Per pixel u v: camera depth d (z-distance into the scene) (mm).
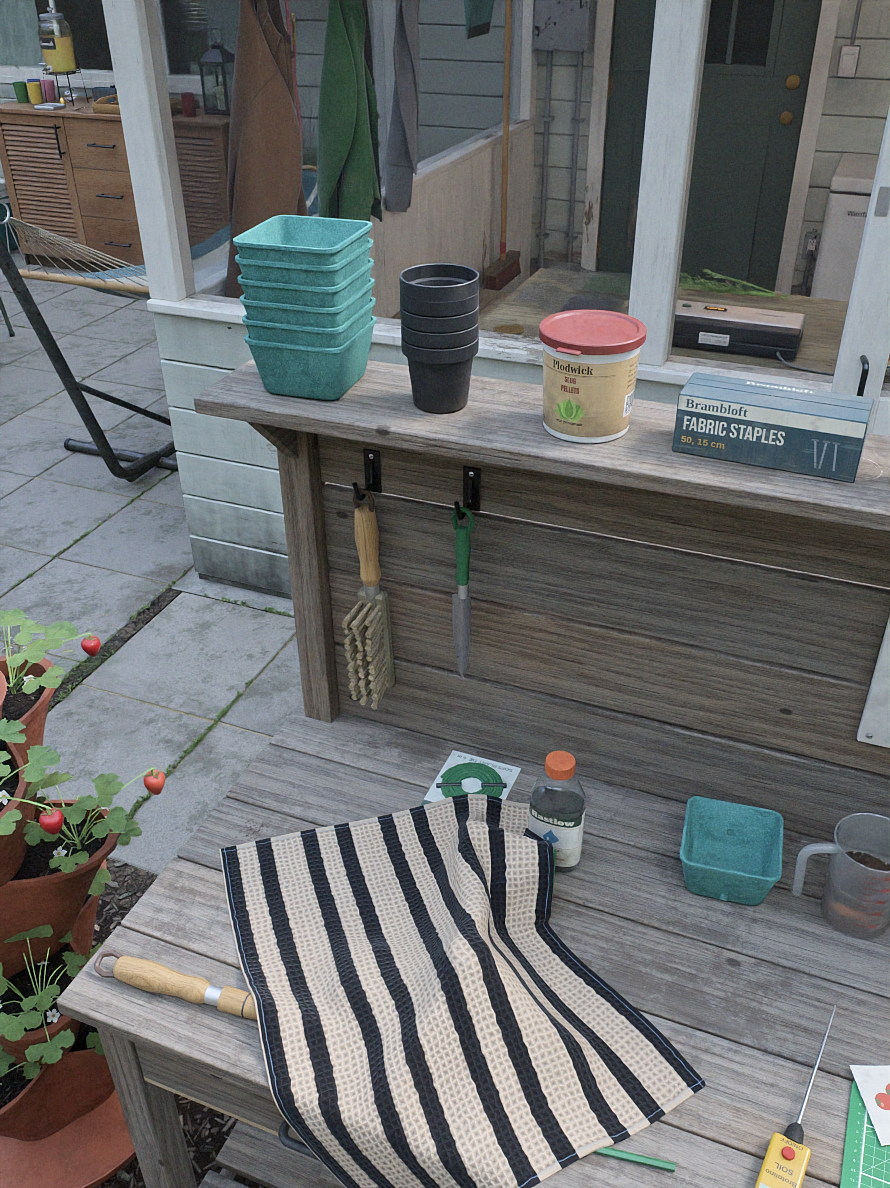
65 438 4242
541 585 1291
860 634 1162
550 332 1010
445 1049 1045
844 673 1195
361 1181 1062
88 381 4745
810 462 978
